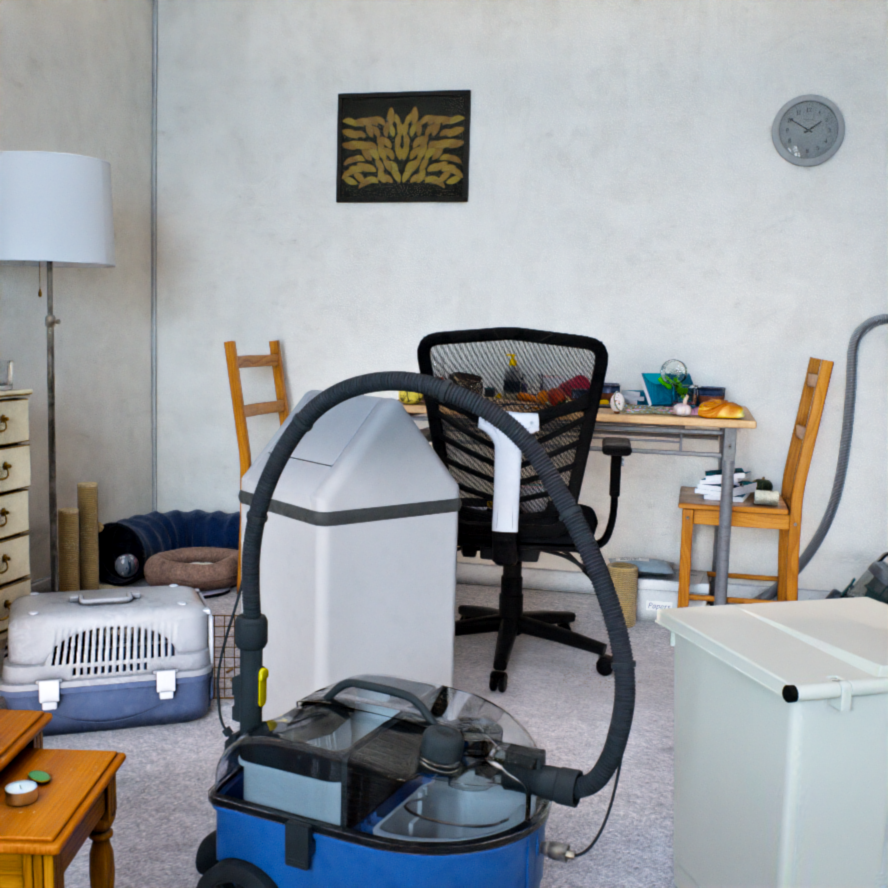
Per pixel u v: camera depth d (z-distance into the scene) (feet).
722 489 10.570
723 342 12.478
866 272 12.008
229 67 13.616
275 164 13.600
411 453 7.218
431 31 12.933
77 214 10.121
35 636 7.953
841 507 12.343
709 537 12.753
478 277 13.110
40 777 4.280
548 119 12.702
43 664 7.978
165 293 14.165
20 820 3.947
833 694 4.808
